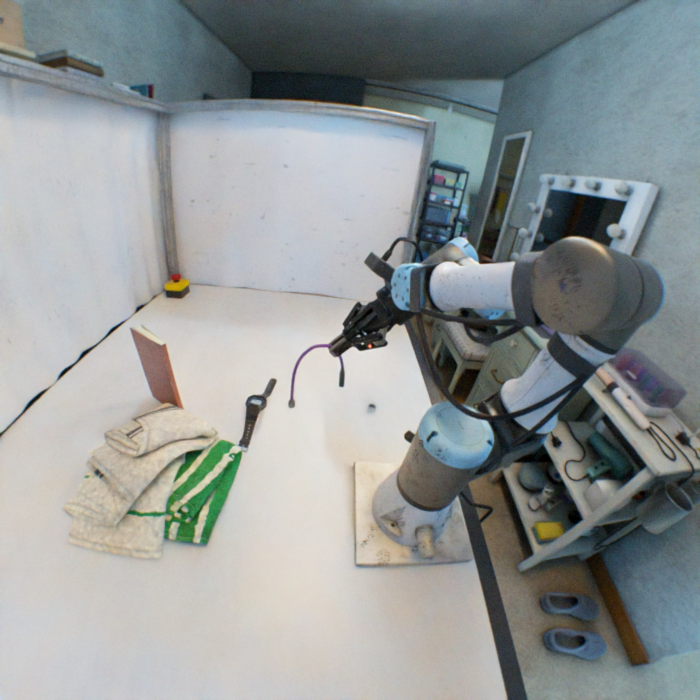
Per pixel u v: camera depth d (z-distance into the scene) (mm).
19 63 261
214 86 1974
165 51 1269
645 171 809
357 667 238
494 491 1226
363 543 365
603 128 993
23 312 430
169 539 335
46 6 548
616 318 163
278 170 864
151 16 1040
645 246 850
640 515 530
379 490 408
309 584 320
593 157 1089
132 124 628
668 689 445
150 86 1115
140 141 685
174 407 496
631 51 737
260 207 938
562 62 1181
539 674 573
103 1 745
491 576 339
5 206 353
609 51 847
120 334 736
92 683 169
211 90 1952
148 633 229
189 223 962
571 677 548
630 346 924
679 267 706
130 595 259
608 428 963
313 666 235
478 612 294
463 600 309
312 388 663
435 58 1854
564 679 547
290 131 795
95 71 760
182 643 231
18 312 417
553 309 187
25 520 285
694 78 526
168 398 518
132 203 732
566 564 896
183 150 815
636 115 798
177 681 196
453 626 280
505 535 1030
